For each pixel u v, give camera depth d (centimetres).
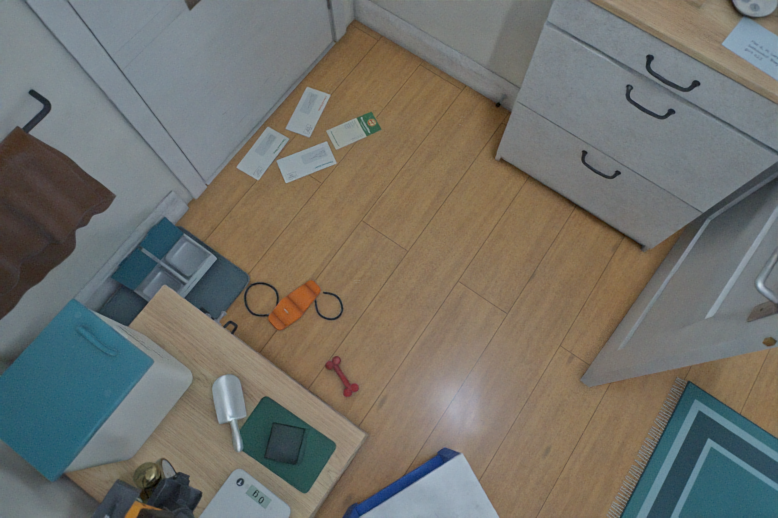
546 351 194.8
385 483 179.8
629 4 124.9
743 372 194.5
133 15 137.6
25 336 171.6
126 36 139.5
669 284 180.1
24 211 131.4
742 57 121.1
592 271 204.6
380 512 132.4
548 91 162.9
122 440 114.5
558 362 193.7
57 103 133.3
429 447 183.7
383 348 193.5
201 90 177.1
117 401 101.8
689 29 123.2
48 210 138.4
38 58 122.4
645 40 127.7
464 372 191.7
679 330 135.5
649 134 152.1
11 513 102.1
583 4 129.9
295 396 131.5
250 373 132.9
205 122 188.7
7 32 113.4
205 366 133.1
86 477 124.6
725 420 188.6
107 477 124.7
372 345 193.7
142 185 178.9
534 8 174.9
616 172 173.8
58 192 139.7
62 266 167.9
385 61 230.9
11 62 117.7
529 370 192.6
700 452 185.0
